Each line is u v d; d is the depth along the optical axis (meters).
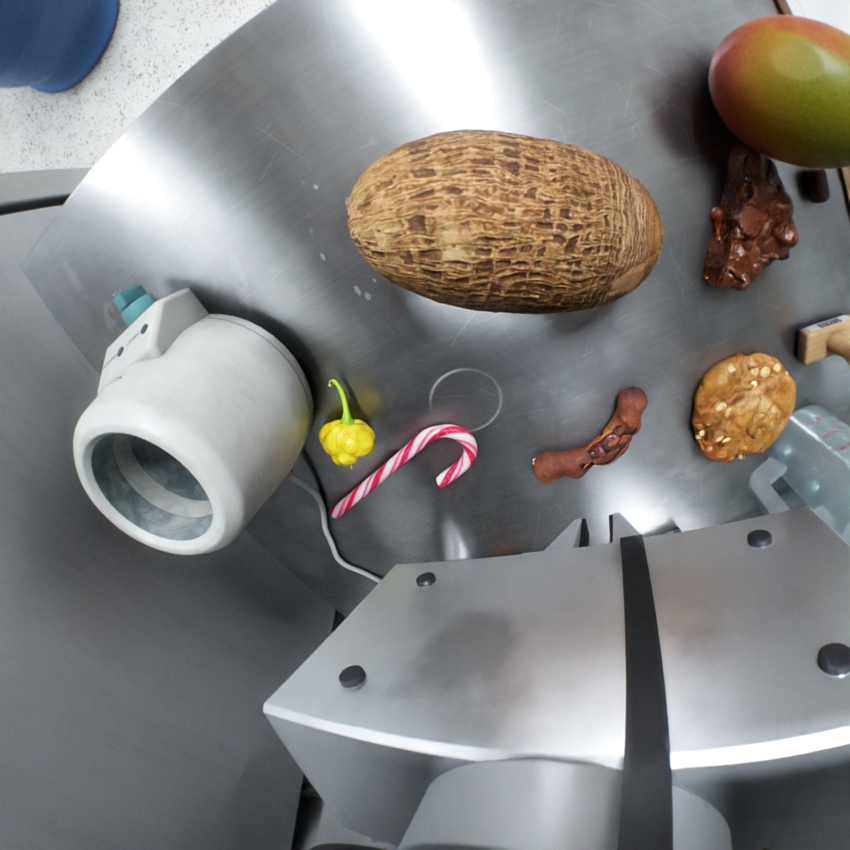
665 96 0.183
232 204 0.223
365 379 0.291
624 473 0.337
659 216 0.176
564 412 0.304
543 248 0.159
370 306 0.262
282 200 0.224
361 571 0.405
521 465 0.332
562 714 0.055
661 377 0.287
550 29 0.168
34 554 0.225
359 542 0.386
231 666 0.348
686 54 0.167
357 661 0.085
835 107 0.108
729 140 0.192
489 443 0.321
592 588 0.087
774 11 0.138
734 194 0.201
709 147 0.197
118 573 0.288
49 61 0.571
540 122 0.199
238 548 0.434
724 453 0.294
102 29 0.637
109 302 0.254
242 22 0.714
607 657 0.064
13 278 0.269
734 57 0.131
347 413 0.289
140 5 0.641
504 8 0.162
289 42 0.172
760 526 0.082
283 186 0.219
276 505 0.361
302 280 0.252
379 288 0.255
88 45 0.643
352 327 0.270
